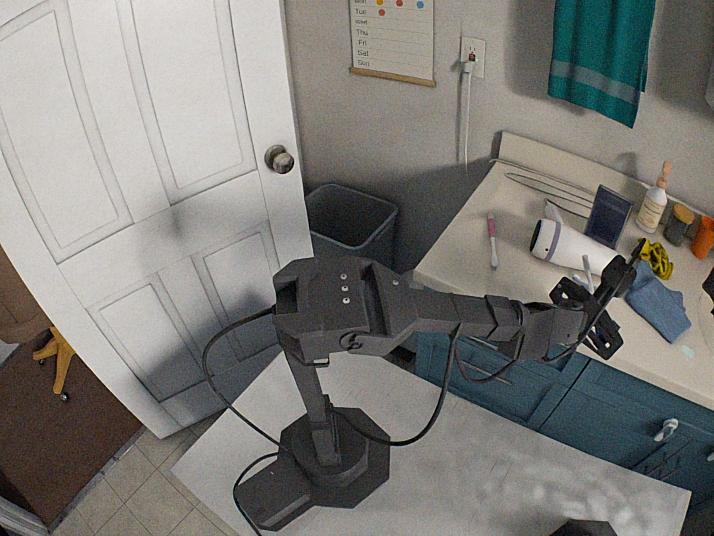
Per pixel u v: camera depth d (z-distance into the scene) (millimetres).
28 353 1634
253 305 1260
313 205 1583
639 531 468
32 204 668
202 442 696
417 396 763
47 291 787
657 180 790
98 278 873
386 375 803
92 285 871
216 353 1278
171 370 1201
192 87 773
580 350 673
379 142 1376
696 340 613
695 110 664
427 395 763
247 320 436
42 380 1517
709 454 585
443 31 984
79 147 680
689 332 631
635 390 674
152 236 916
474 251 847
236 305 1218
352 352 359
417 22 1001
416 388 777
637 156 858
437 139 1234
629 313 691
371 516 590
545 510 557
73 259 801
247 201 1033
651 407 666
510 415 982
